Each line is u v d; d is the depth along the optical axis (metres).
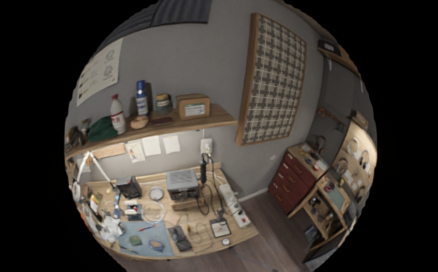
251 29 0.482
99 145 0.336
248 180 1.379
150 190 0.751
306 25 0.457
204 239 0.553
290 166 1.300
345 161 0.785
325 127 1.123
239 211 0.660
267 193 1.759
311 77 0.890
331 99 0.936
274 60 0.619
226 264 0.878
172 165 0.865
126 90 0.471
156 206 0.679
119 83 0.426
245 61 0.635
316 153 1.199
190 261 0.870
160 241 0.484
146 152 0.719
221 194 0.827
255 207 1.561
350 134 0.743
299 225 1.240
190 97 0.515
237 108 0.811
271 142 1.156
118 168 0.681
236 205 0.693
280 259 0.849
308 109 1.136
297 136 1.317
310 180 1.028
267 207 1.556
